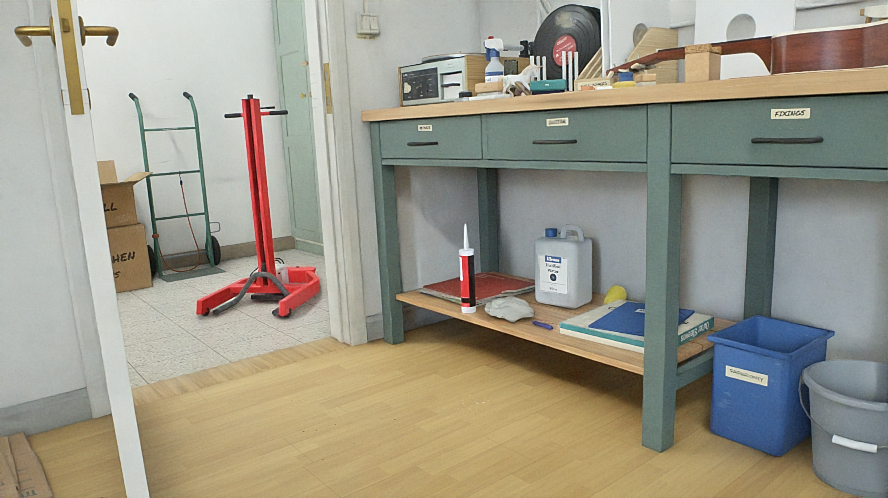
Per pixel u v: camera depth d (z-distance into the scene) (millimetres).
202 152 4195
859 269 1731
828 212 1772
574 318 1954
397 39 2475
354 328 2504
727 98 1301
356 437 1754
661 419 1574
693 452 1587
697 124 1380
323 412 1921
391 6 2439
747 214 1958
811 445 1583
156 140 4001
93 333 1903
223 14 4162
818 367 1499
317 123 2435
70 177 1812
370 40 2400
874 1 1595
